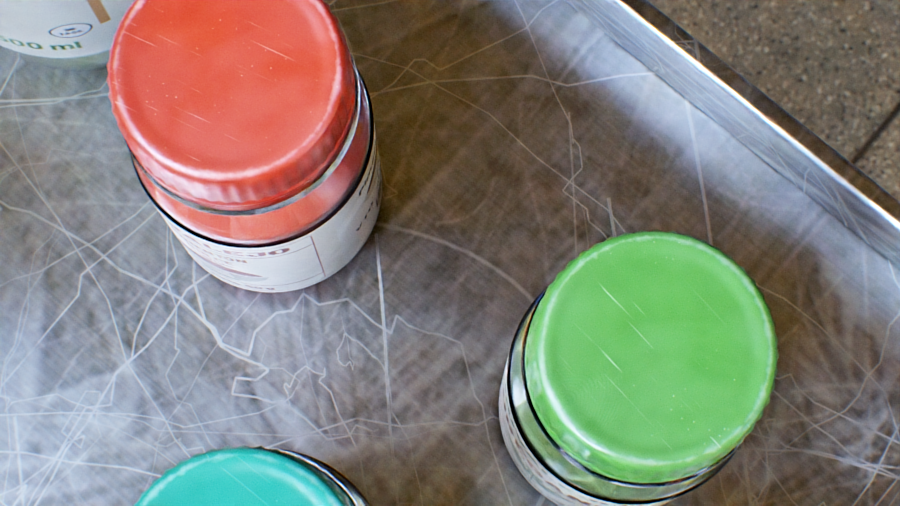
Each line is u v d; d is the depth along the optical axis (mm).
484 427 439
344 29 457
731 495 437
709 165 452
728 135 453
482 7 458
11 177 448
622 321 335
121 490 435
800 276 447
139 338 442
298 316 443
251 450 330
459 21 457
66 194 448
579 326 335
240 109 341
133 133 340
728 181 451
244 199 349
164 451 437
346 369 441
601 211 449
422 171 450
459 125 453
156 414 438
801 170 437
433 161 451
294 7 345
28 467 435
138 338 442
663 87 455
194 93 342
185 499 328
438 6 458
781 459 439
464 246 447
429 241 447
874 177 1799
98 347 441
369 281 445
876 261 448
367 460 437
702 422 332
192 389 440
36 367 440
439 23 457
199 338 442
